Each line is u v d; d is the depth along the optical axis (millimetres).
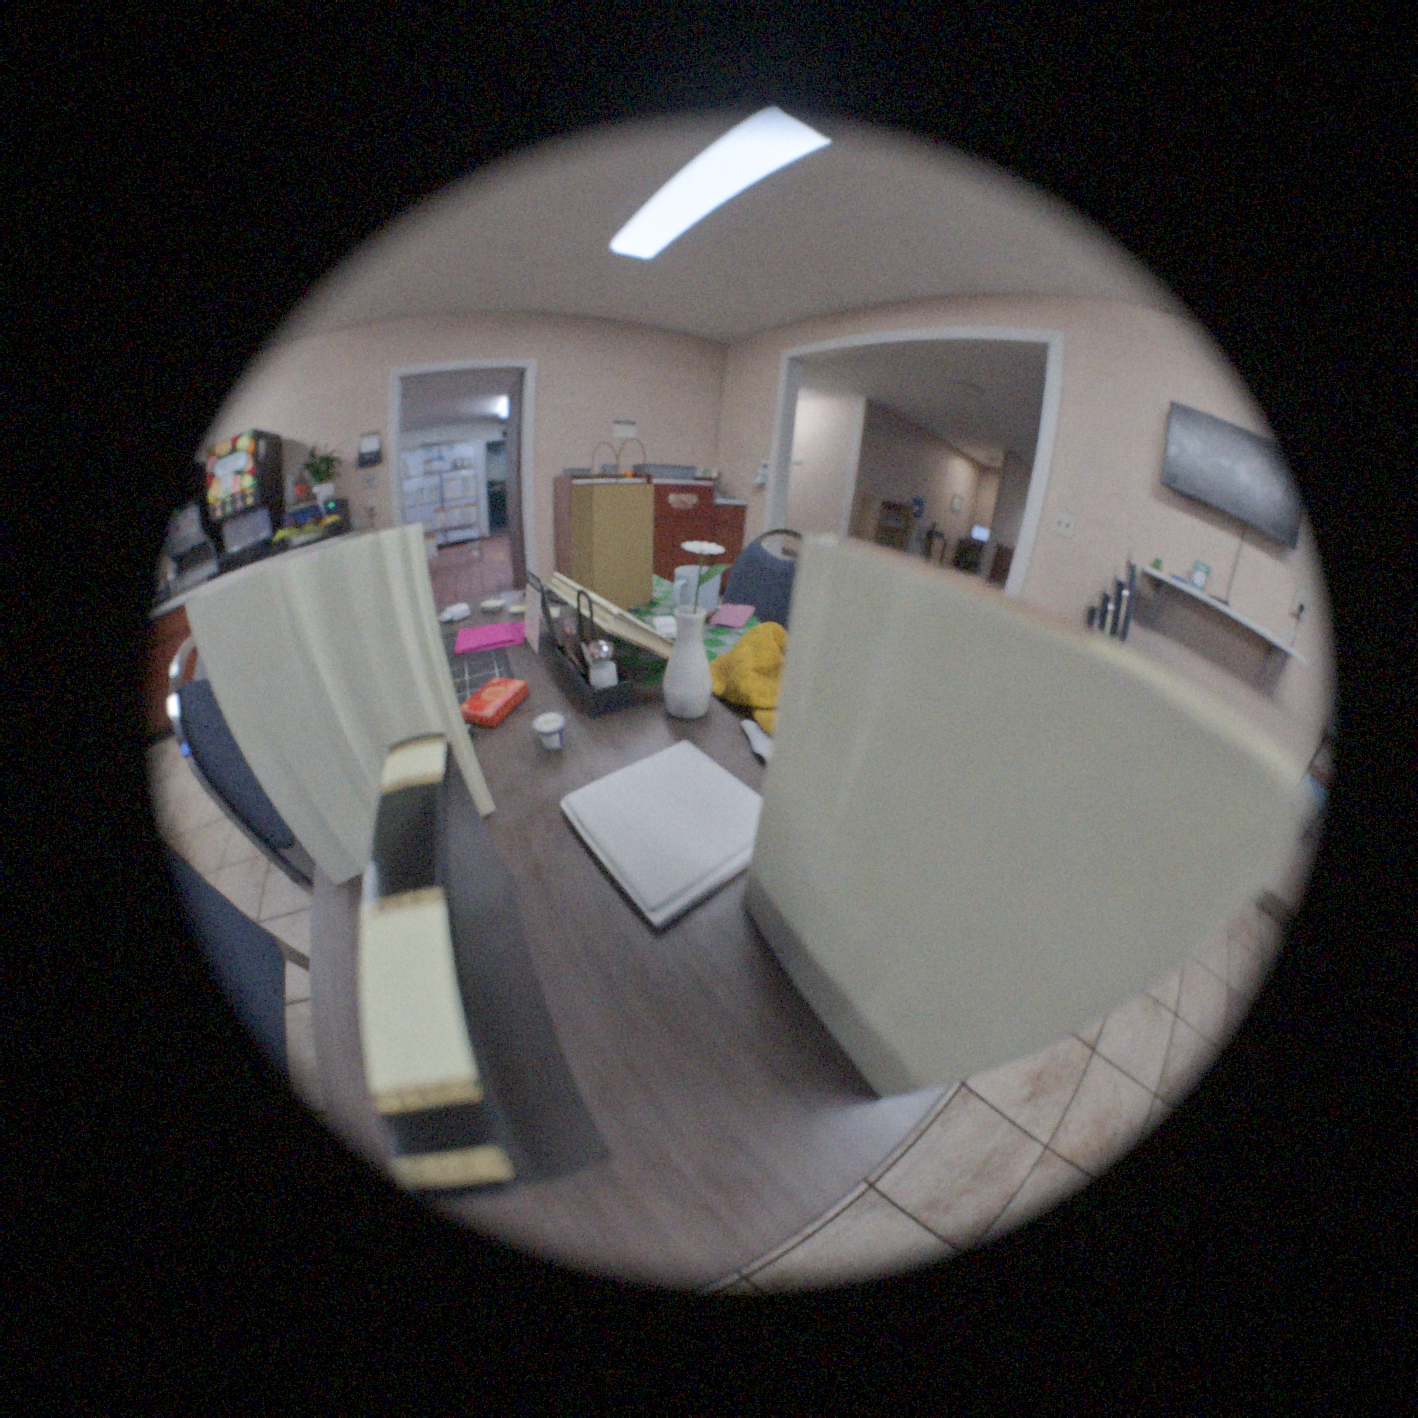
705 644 698
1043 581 1599
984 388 2572
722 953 242
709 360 2795
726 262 1369
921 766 116
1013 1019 85
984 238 705
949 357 2173
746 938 254
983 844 98
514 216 688
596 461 2774
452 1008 78
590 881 280
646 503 750
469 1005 85
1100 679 64
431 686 241
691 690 461
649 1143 124
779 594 1041
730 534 3287
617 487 670
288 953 253
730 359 2809
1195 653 1017
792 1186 105
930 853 117
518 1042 108
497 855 241
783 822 203
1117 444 1041
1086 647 66
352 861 217
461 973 93
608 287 1606
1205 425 605
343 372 1164
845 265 1267
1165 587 1081
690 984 219
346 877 213
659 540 2923
